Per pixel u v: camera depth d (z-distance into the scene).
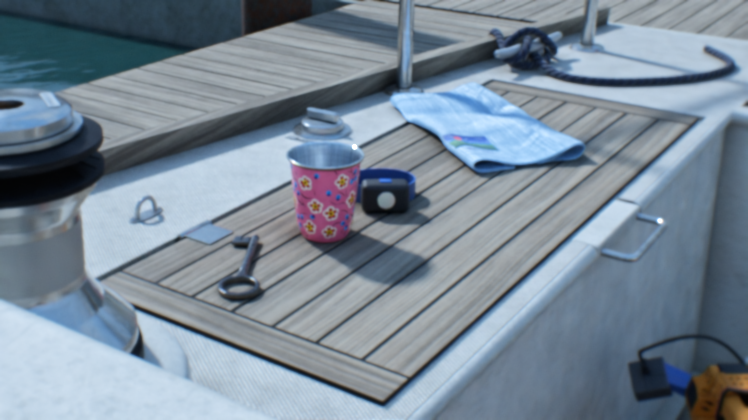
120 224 1.146
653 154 1.387
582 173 1.314
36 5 7.681
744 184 1.602
